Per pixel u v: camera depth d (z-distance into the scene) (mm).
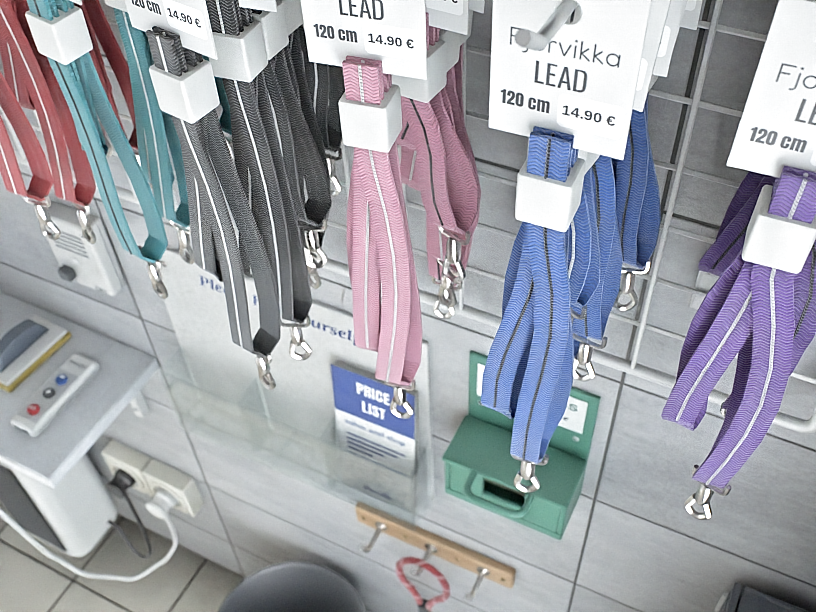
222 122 659
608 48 343
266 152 532
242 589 1355
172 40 441
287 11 525
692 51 529
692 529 873
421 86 474
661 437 796
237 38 481
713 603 951
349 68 423
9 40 612
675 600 983
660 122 573
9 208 1072
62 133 658
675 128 571
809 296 447
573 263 468
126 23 570
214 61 497
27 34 630
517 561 1094
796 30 320
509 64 368
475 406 890
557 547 1023
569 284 432
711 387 463
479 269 709
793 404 691
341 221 794
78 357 1149
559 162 382
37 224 1067
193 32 438
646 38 380
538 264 429
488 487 914
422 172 513
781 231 371
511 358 496
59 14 506
